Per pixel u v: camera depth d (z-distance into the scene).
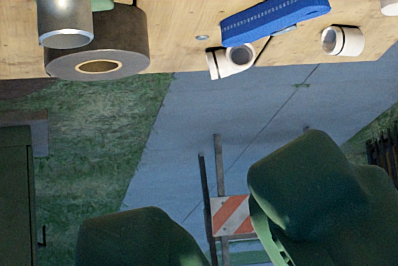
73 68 0.969
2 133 4.278
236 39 1.020
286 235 0.149
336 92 4.540
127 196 6.696
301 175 0.148
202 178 5.489
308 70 4.112
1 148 4.257
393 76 4.378
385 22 1.107
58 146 4.989
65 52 0.927
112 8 0.894
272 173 0.150
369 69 4.213
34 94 3.974
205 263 0.160
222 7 0.995
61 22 0.731
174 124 4.781
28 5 0.925
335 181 0.147
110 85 4.032
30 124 4.304
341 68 4.143
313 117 4.995
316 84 4.354
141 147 5.228
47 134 4.525
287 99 4.560
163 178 6.188
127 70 0.998
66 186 5.965
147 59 0.969
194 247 0.157
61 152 5.159
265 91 4.368
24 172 4.247
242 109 4.646
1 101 4.061
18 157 4.261
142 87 4.120
